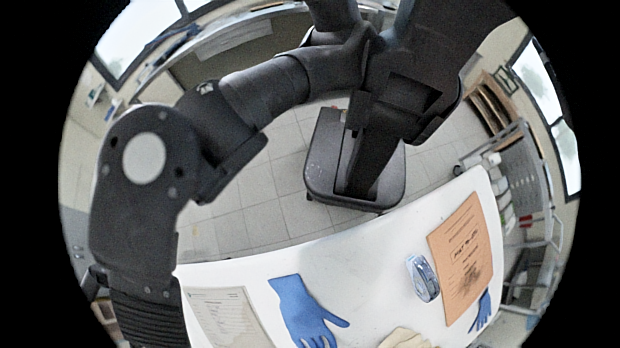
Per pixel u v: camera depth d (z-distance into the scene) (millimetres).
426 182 1035
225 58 945
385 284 220
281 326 195
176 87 893
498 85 664
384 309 203
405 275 223
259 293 219
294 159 1106
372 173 510
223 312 195
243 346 164
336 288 223
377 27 609
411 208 262
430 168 1070
